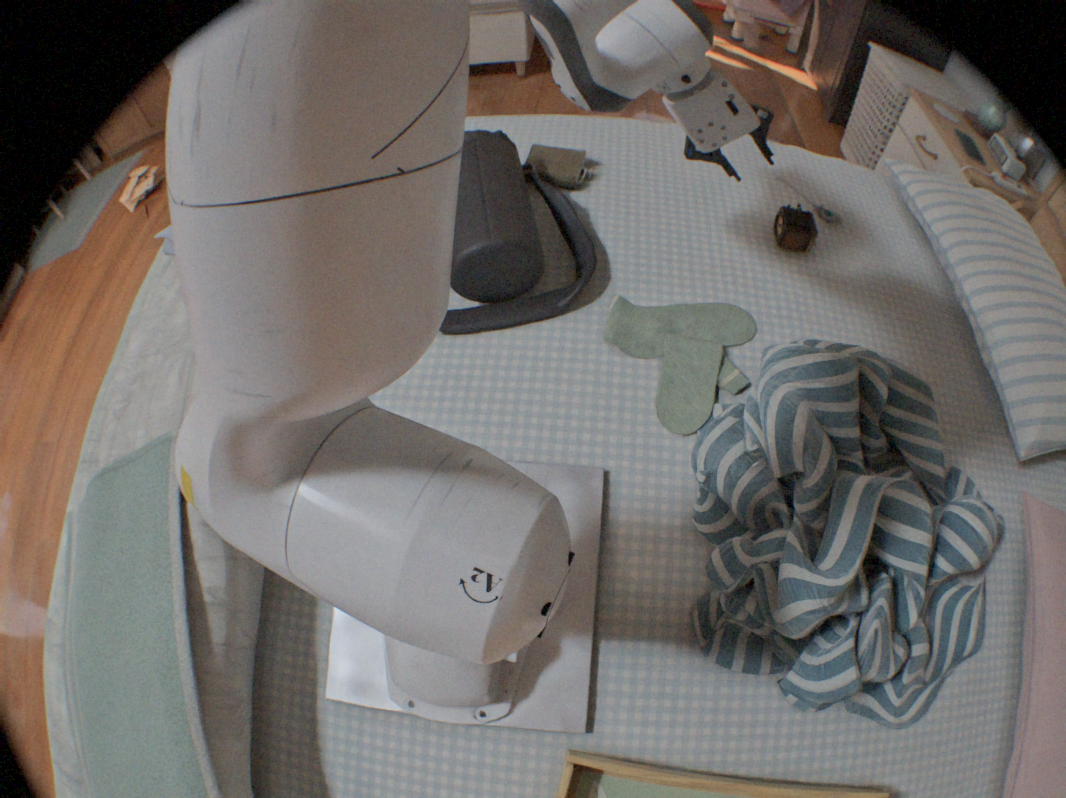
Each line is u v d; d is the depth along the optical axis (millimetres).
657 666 605
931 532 521
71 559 555
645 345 709
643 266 751
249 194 111
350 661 592
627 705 593
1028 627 551
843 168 837
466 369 705
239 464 216
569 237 749
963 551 533
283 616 618
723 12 2002
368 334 166
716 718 587
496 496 250
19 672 1058
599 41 379
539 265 664
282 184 112
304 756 570
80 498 596
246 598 559
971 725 563
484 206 629
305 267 135
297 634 611
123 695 451
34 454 1282
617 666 604
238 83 84
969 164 860
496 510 245
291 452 240
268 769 562
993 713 566
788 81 1742
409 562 234
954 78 1078
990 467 666
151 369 573
